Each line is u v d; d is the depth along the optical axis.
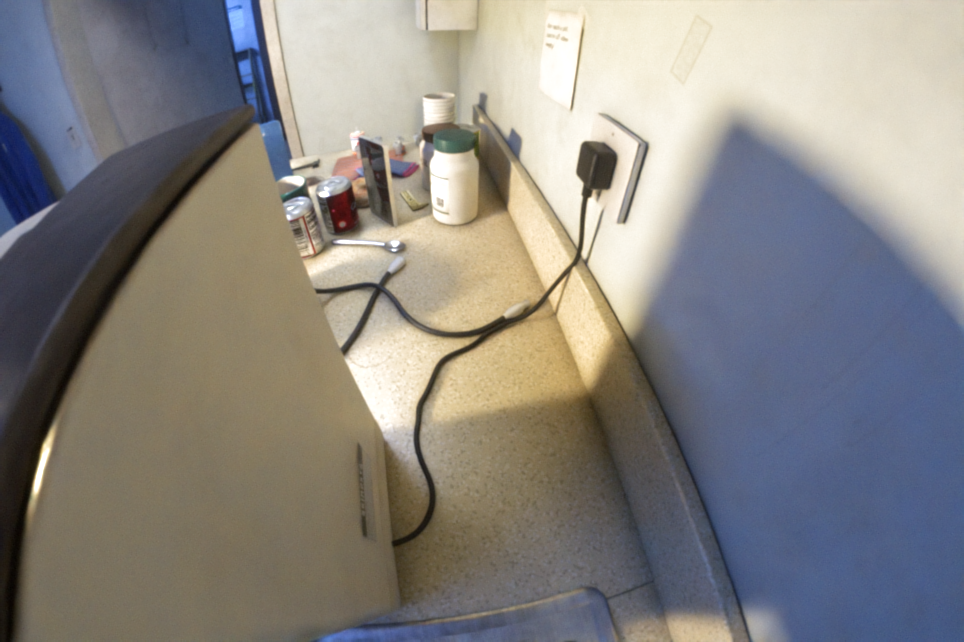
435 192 0.581
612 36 0.250
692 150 0.204
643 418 0.288
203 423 0.073
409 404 0.392
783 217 0.145
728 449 0.205
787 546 0.141
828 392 0.126
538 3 0.373
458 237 0.600
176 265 0.069
